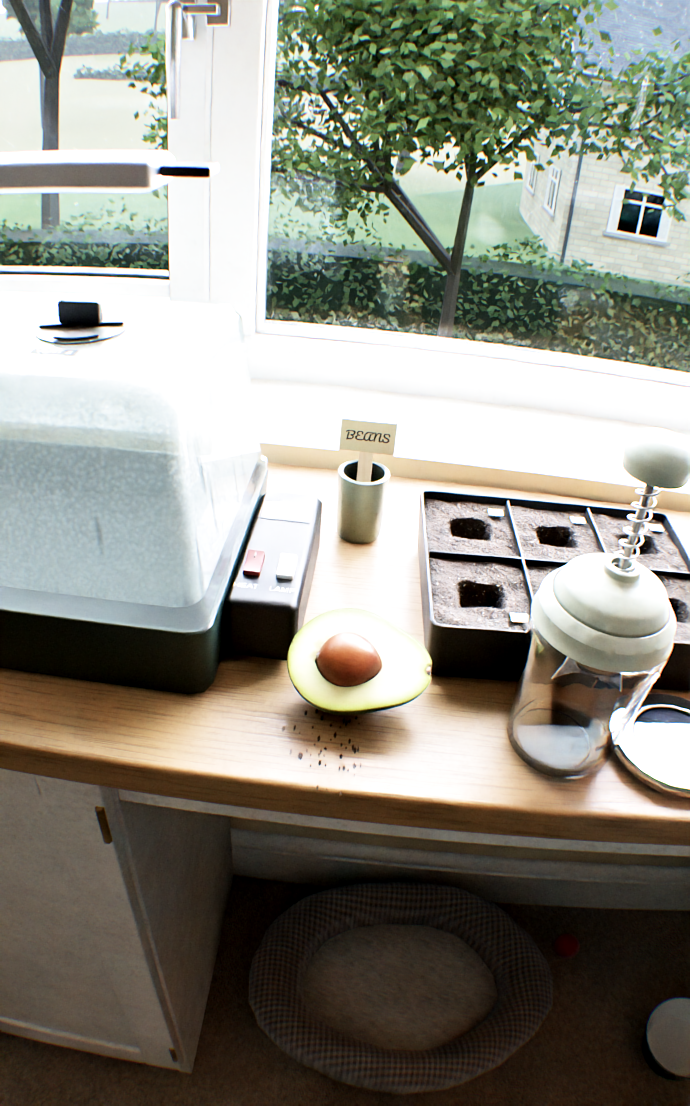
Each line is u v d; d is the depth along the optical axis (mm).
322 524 688
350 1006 1017
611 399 874
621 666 400
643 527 645
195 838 863
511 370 866
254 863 1201
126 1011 773
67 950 703
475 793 459
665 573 582
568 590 413
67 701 493
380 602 604
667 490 756
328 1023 991
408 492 746
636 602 399
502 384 877
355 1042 924
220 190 769
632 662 399
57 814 537
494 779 469
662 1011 1034
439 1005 1029
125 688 507
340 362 879
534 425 852
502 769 476
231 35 669
